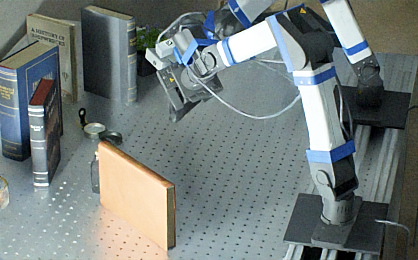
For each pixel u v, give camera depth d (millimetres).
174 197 2430
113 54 3018
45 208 2616
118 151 2529
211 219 2584
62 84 3048
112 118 2995
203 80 2638
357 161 2752
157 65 2777
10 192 2673
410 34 5760
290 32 2368
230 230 2552
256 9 2791
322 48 2388
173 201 2435
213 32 2638
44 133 2621
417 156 4694
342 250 2481
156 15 5144
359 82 2952
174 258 2451
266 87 3158
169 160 2810
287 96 3112
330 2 2806
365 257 2404
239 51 2511
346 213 2471
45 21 2992
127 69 3011
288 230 2481
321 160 2437
